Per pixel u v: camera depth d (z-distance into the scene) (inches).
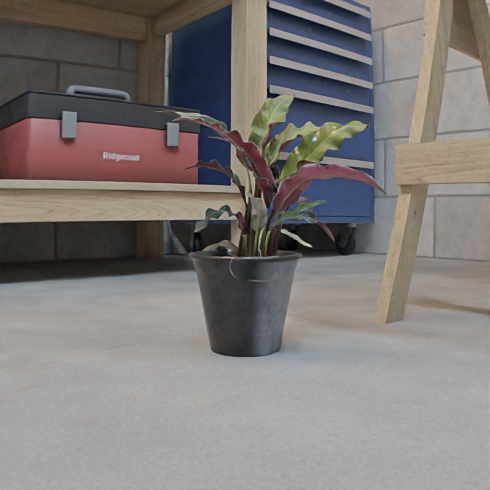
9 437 13.99
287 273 23.38
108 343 25.52
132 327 29.30
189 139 55.26
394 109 80.66
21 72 65.36
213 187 55.04
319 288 45.29
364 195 79.29
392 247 31.33
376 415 16.25
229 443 14.29
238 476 12.35
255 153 23.59
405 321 30.99
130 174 50.91
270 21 66.37
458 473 12.06
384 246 83.43
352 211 77.73
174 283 48.29
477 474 11.91
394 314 30.84
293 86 69.35
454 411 16.28
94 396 17.86
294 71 69.35
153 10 70.12
